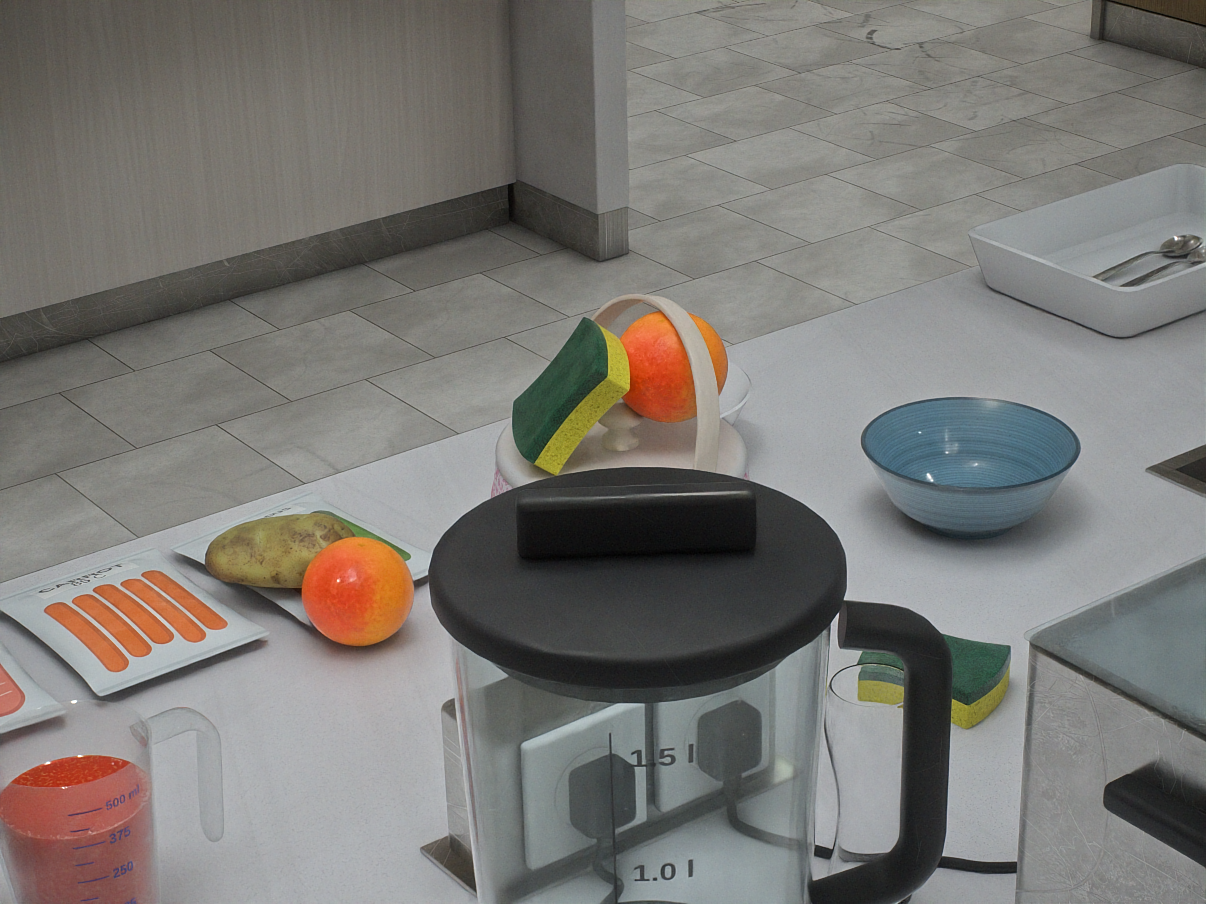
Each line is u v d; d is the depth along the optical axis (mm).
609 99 4788
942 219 5085
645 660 868
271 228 4756
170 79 4519
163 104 4527
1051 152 5450
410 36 4801
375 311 4710
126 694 1650
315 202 4796
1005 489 1754
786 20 6461
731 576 917
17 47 4318
